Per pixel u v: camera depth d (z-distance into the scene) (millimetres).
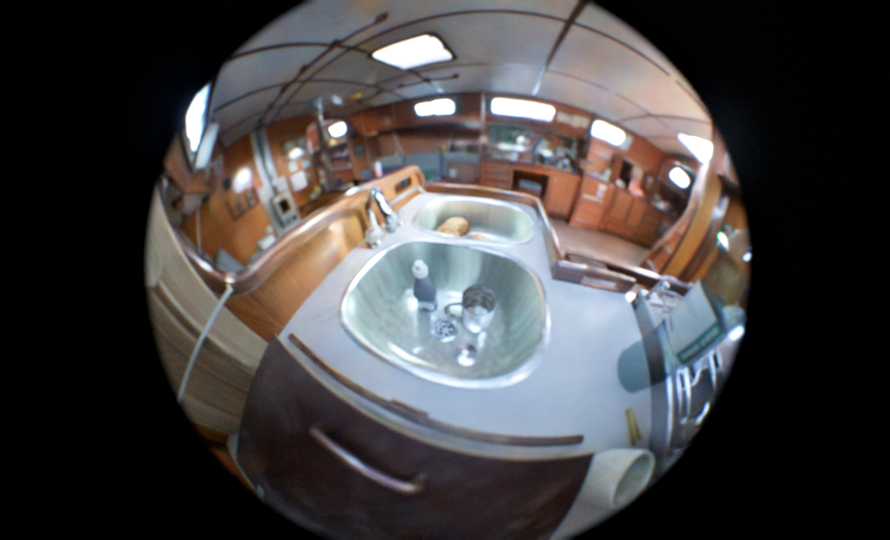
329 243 320
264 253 179
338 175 2700
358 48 362
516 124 1816
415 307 447
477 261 402
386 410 143
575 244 1910
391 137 2767
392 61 671
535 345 218
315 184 1887
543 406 143
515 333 349
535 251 371
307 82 509
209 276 74
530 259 350
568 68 483
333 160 2845
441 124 2152
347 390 163
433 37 394
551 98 1187
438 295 474
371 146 2698
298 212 1753
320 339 216
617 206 1743
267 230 1339
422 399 164
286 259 223
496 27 259
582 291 273
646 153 1006
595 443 78
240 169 726
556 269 286
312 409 103
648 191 1351
